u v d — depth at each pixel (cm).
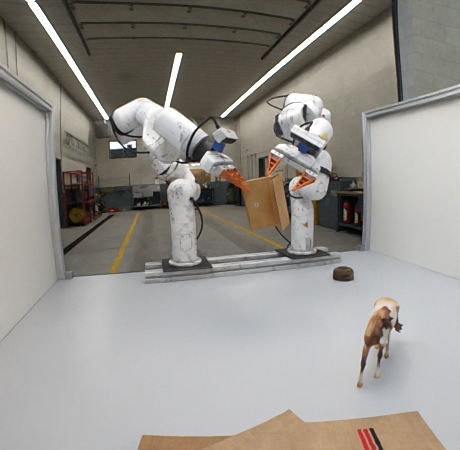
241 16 515.5
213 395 46.6
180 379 51.1
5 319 64.5
